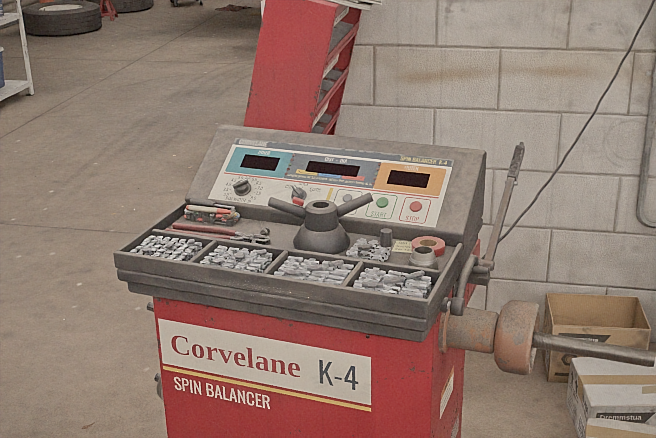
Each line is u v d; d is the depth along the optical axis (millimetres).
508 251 3057
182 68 7033
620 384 2551
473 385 2860
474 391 2829
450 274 1828
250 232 2026
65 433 2667
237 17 9074
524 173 2938
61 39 8203
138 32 8440
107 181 4680
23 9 8467
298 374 1895
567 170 2905
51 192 4546
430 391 1896
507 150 2919
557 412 2716
